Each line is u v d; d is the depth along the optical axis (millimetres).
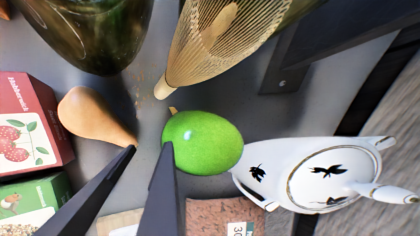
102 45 82
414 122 181
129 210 209
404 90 185
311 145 126
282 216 261
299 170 128
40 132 127
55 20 71
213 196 230
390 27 133
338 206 145
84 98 100
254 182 152
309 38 162
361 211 208
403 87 186
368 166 128
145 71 159
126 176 193
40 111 123
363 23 138
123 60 102
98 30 73
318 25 158
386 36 196
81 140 168
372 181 140
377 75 207
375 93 207
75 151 171
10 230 148
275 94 196
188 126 106
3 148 126
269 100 197
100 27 72
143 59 156
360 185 121
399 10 127
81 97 99
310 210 143
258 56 178
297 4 89
